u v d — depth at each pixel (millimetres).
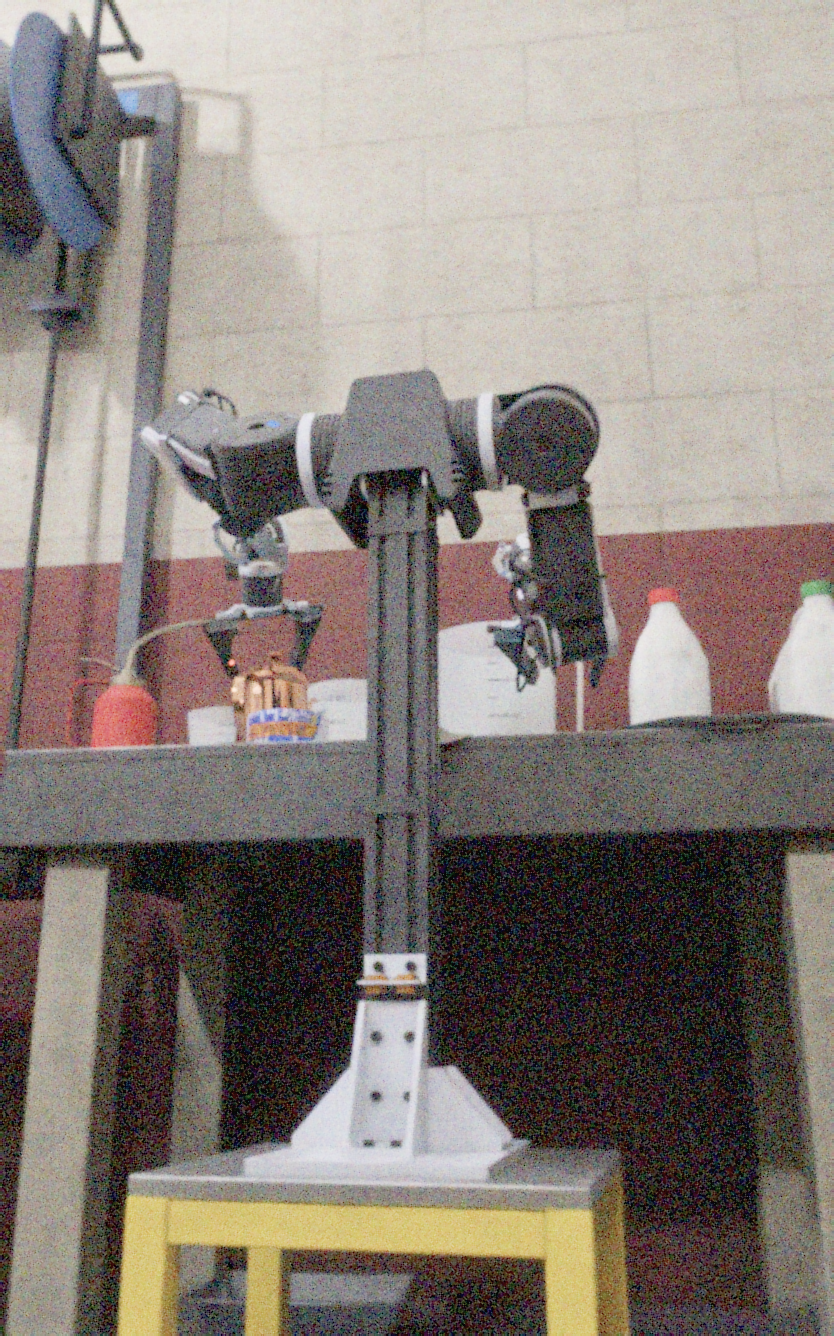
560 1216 896
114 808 1411
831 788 1301
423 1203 920
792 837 1324
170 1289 959
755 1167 1723
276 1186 948
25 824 1421
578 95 2393
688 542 2088
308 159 2442
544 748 1358
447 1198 917
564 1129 1841
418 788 1164
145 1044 1969
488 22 2478
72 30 2225
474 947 1939
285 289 2358
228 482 1318
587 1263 883
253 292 2367
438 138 2411
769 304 2199
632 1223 1790
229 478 1312
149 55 2581
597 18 2441
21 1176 1336
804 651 1687
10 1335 1289
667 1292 1757
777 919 1772
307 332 2322
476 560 2134
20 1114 1965
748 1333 1546
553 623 1319
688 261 2249
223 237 2415
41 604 2233
